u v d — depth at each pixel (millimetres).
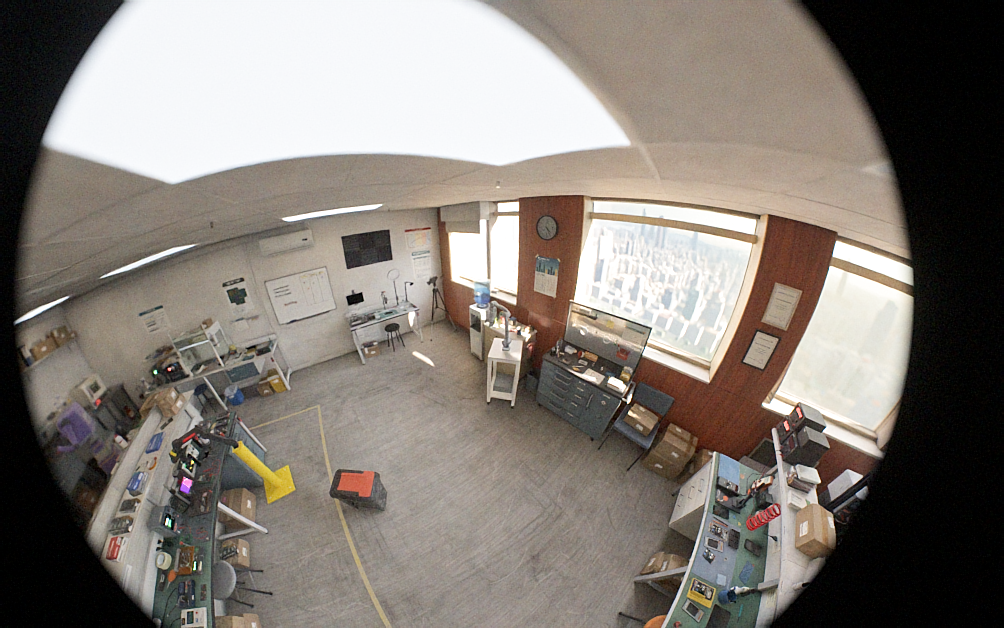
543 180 1224
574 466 1656
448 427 2308
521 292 2919
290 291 2889
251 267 2407
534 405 2530
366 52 150
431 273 4511
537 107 322
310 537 944
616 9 72
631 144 411
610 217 1827
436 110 340
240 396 2264
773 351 633
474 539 1126
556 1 85
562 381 2006
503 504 1412
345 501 1203
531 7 97
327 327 3450
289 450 1757
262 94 153
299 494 1304
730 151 240
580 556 842
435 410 2565
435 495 1525
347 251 3317
